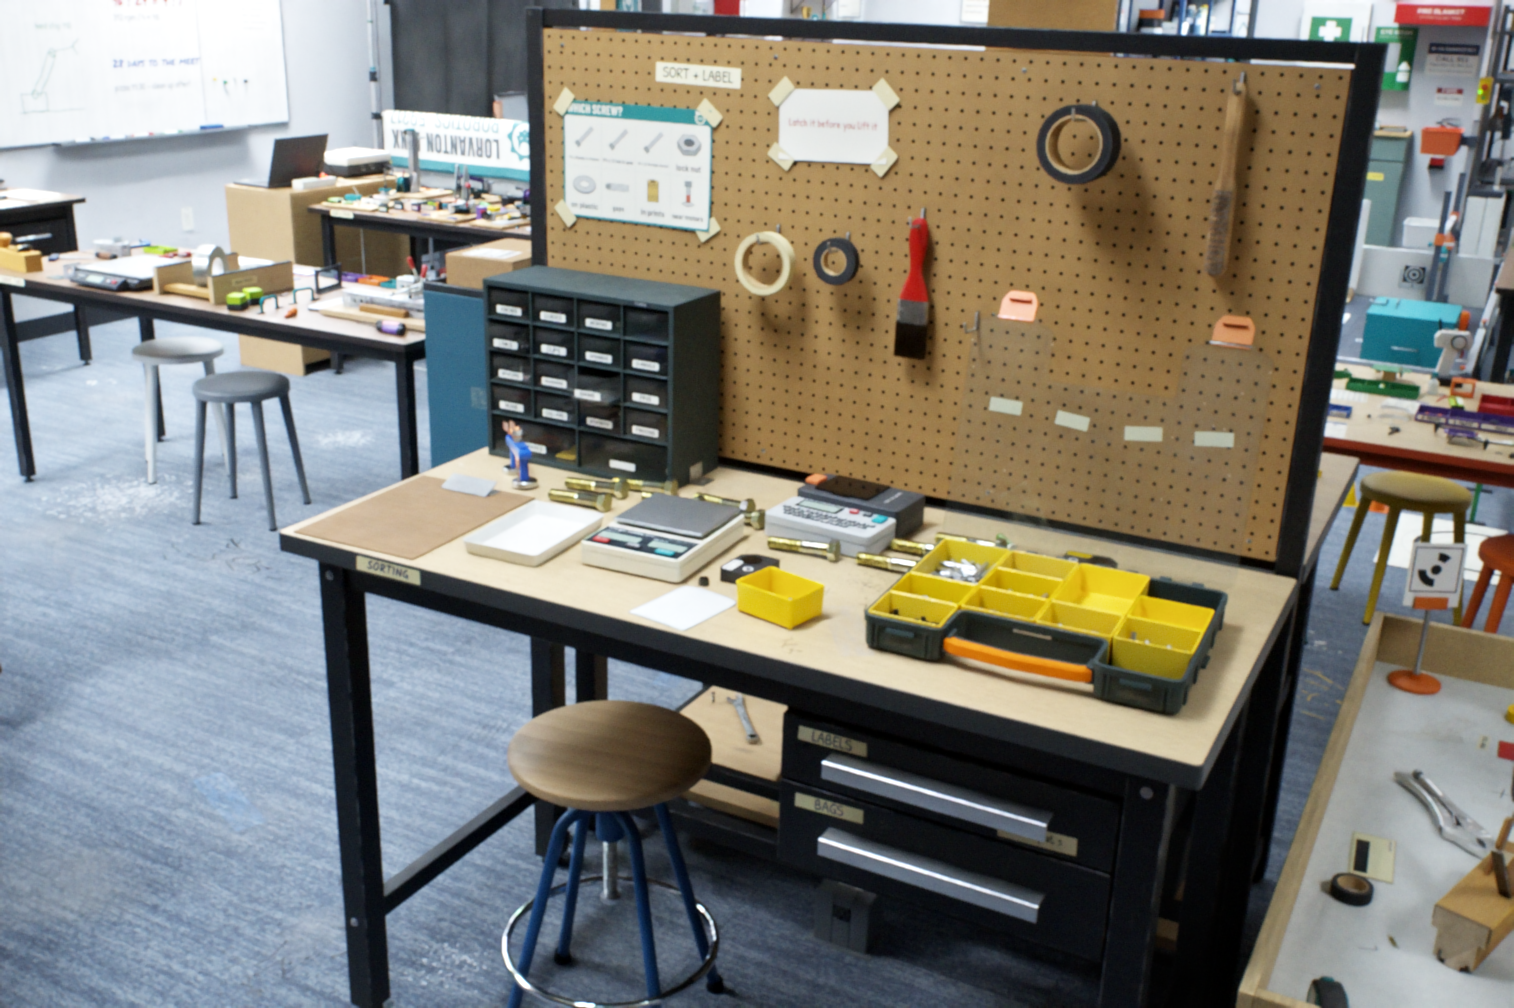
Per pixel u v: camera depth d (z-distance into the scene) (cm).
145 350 513.5
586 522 234.3
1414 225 832.4
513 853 307.9
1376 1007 187.7
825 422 253.1
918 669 188.7
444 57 891.9
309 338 433.3
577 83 257.3
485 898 292.7
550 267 267.4
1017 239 228.2
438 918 286.2
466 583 212.4
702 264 255.7
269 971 269.9
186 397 621.5
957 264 233.9
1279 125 206.0
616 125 255.8
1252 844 238.0
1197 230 215.1
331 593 232.1
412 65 864.9
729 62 242.6
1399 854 221.2
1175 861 270.4
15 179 684.3
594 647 211.0
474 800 327.0
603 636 209.6
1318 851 221.3
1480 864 204.7
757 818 299.9
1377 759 248.4
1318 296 209.9
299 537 226.2
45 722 355.1
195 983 266.2
